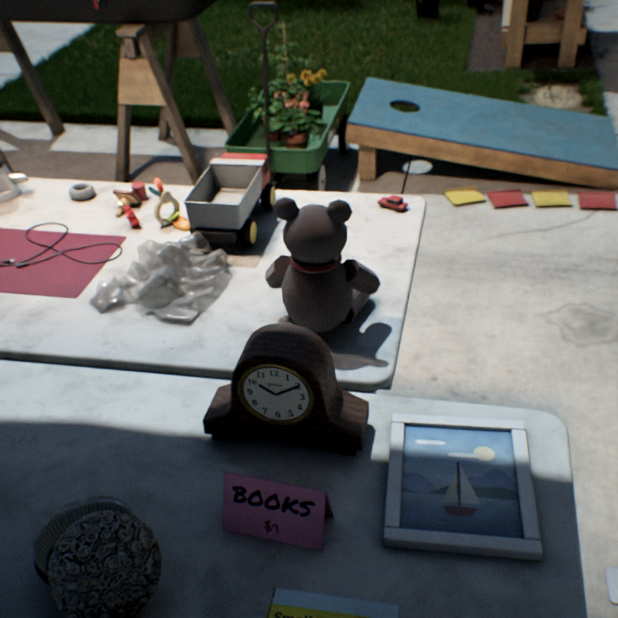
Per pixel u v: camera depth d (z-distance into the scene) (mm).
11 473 1271
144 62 3505
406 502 1156
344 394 1278
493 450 1233
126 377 1455
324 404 1199
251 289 1679
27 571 1113
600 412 2385
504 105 3976
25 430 1353
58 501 1215
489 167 3607
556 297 2896
